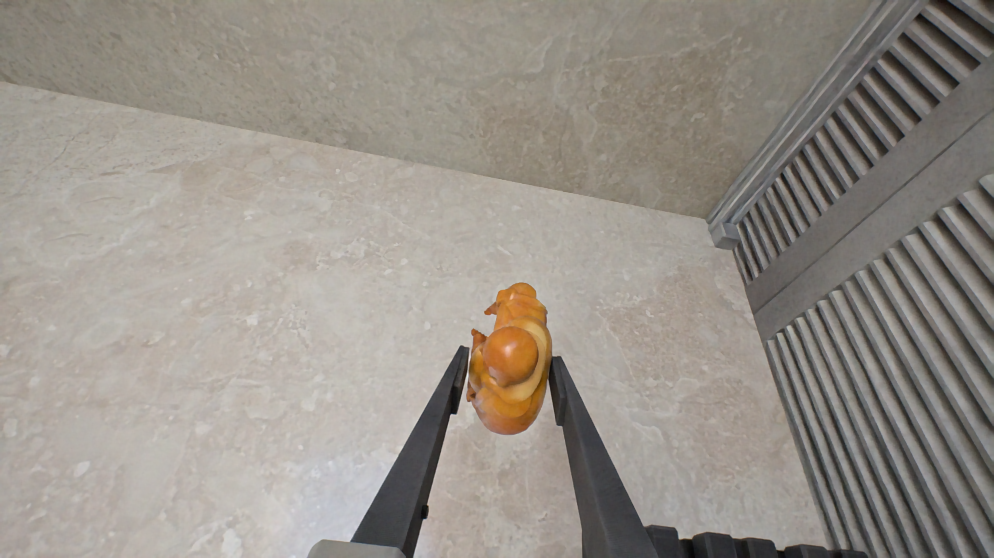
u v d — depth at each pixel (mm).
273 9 334
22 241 312
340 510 249
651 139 394
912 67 631
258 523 239
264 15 338
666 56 338
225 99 396
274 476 253
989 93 528
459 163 431
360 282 341
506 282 366
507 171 433
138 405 263
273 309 315
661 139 393
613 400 319
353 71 367
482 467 276
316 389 287
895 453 577
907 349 583
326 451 266
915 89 630
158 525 231
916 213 591
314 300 325
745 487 298
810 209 779
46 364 267
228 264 330
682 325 372
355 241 364
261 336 301
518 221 411
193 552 227
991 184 515
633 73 350
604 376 330
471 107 383
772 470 309
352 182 403
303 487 253
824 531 659
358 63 361
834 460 667
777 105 361
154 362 279
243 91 389
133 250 323
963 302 532
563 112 380
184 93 395
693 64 341
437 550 246
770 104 360
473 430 289
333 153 421
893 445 583
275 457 259
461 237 387
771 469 309
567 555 256
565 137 399
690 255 424
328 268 343
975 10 561
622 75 352
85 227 327
